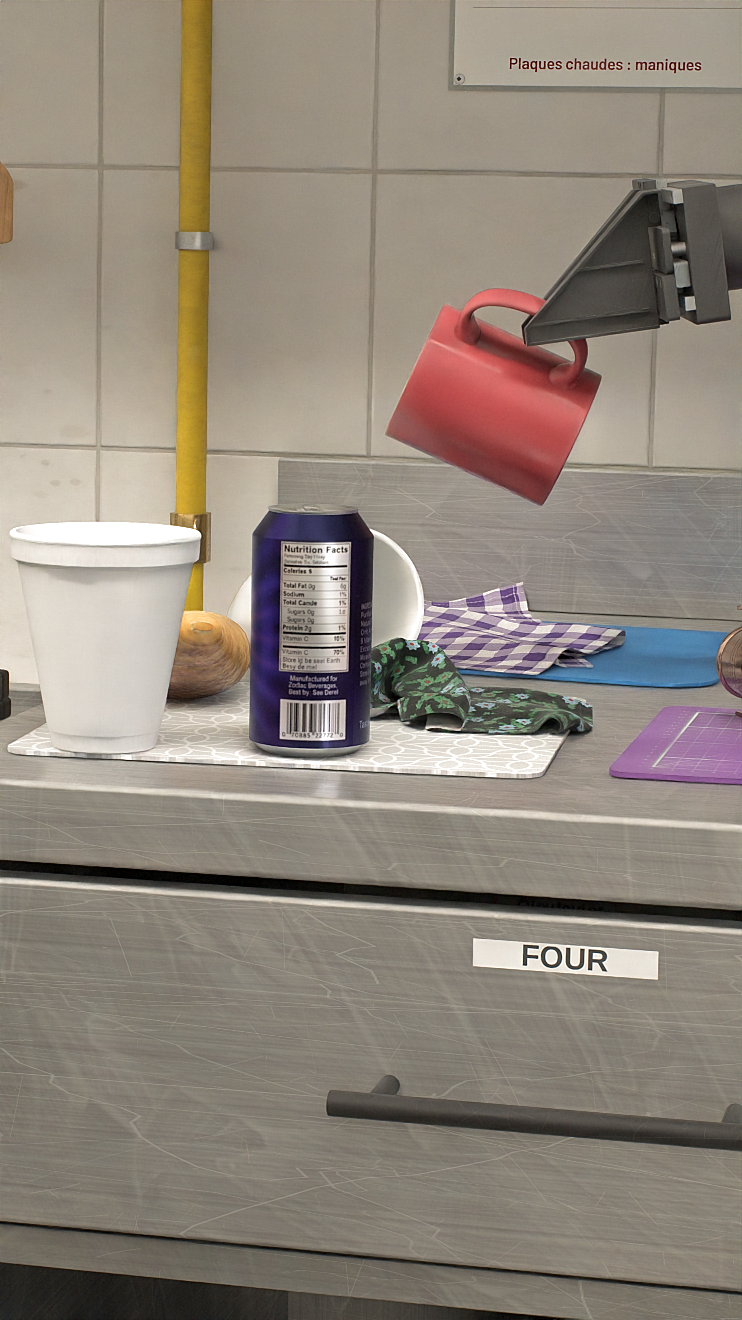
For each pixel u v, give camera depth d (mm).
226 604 2199
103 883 1440
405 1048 1413
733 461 2103
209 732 1566
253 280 2163
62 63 2174
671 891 1376
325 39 2129
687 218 1602
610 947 1385
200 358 2135
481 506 2122
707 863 1370
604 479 2100
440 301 2135
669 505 2092
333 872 1410
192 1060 1438
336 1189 1430
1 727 1586
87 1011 1446
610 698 1730
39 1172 1463
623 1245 1402
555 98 2099
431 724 1588
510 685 1772
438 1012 1408
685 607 2099
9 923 1450
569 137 2100
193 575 2156
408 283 2138
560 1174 1405
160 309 2181
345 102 2132
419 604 1686
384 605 1729
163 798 1424
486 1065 1406
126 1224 1456
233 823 1418
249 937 1423
